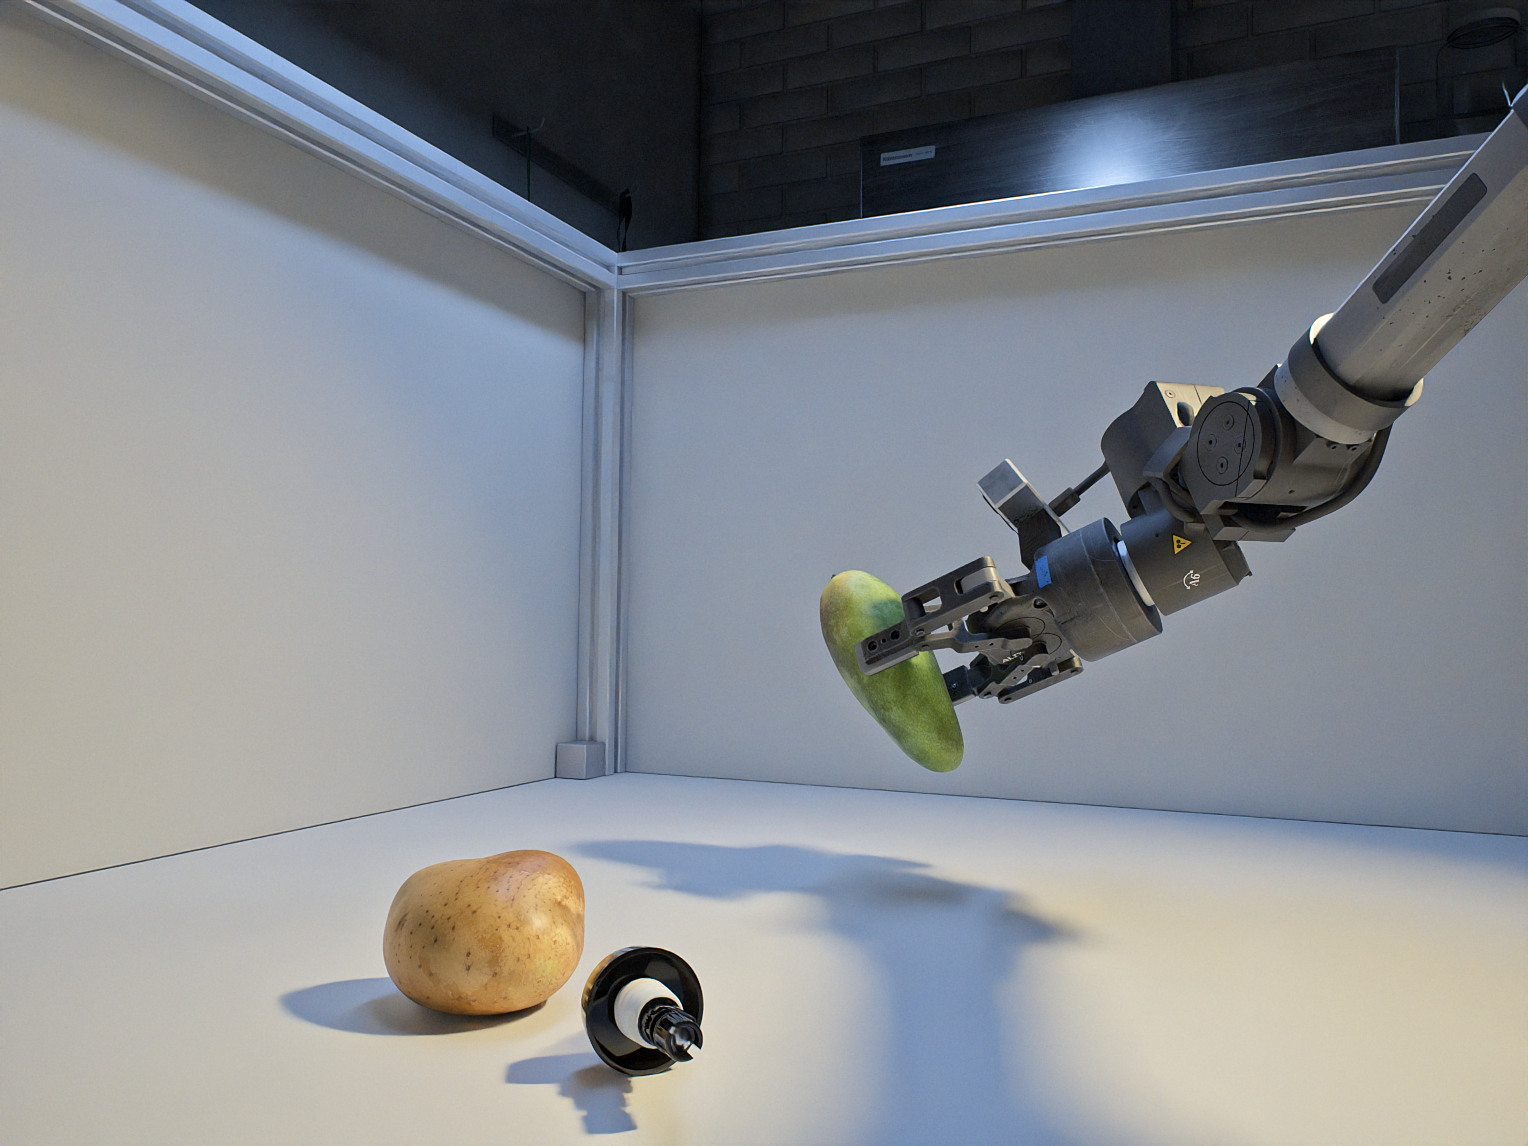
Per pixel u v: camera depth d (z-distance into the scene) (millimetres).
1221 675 1016
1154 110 1881
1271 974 539
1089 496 1069
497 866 478
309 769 892
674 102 2690
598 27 2389
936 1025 464
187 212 794
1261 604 1006
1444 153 930
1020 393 1100
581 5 2331
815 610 1174
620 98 2467
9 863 679
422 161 967
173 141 785
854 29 2651
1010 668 714
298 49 1653
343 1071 409
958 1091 398
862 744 1147
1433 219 482
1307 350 541
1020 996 502
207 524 807
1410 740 955
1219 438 589
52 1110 373
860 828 918
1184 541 630
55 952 550
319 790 901
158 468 772
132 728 753
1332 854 834
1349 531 981
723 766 1207
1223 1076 414
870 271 1167
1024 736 1083
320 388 905
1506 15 1945
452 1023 459
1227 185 997
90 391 728
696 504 1234
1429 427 960
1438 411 958
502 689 1118
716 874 741
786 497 1192
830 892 695
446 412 1044
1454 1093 401
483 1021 462
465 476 1068
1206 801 1016
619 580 1251
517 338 1144
